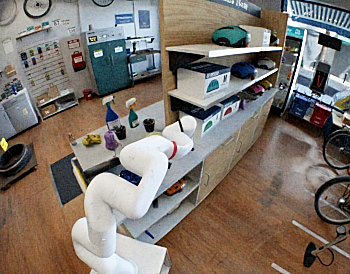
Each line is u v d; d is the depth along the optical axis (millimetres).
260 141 2372
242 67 1221
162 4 688
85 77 3775
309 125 2719
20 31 2070
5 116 2303
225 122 1238
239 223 1383
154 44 4777
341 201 1022
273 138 2420
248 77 1307
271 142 2341
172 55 865
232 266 1060
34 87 2886
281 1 2158
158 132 1097
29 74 2636
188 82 926
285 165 1935
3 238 1025
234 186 1746
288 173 1819
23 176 1823
